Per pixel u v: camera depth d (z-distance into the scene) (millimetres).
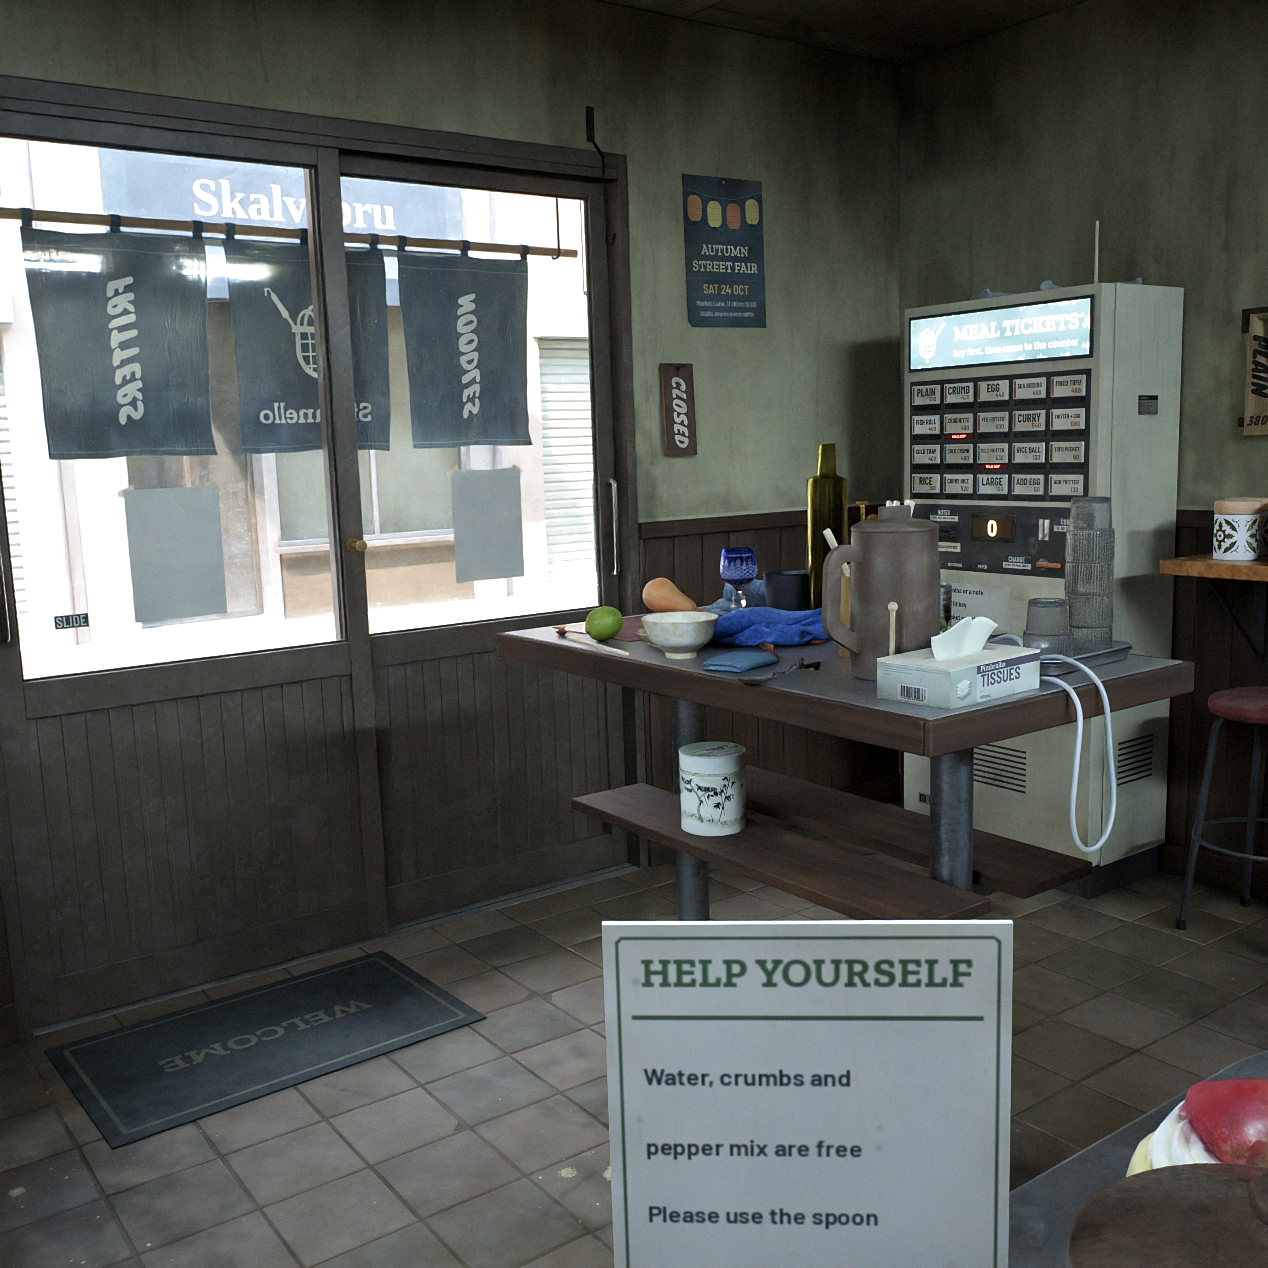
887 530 1654
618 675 1956
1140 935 3130
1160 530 3360
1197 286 3298
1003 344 3348
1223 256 3234
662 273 3548
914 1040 327
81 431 2895
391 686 3271
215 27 2776
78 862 2819
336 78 2946
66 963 2827
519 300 3512
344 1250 1999
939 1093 329
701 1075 333
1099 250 3514
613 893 3540
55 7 2588
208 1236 2045
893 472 4179
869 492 4123
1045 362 3256
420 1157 2254
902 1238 336
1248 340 3207
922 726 1464
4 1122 2420
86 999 2853
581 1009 2821
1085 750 3294
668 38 3476
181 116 2757
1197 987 2830
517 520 3452
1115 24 3398
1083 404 3179
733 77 3621
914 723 1473
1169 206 3335
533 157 3274
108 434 2919
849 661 1851
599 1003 2848
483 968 3060
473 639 3389
